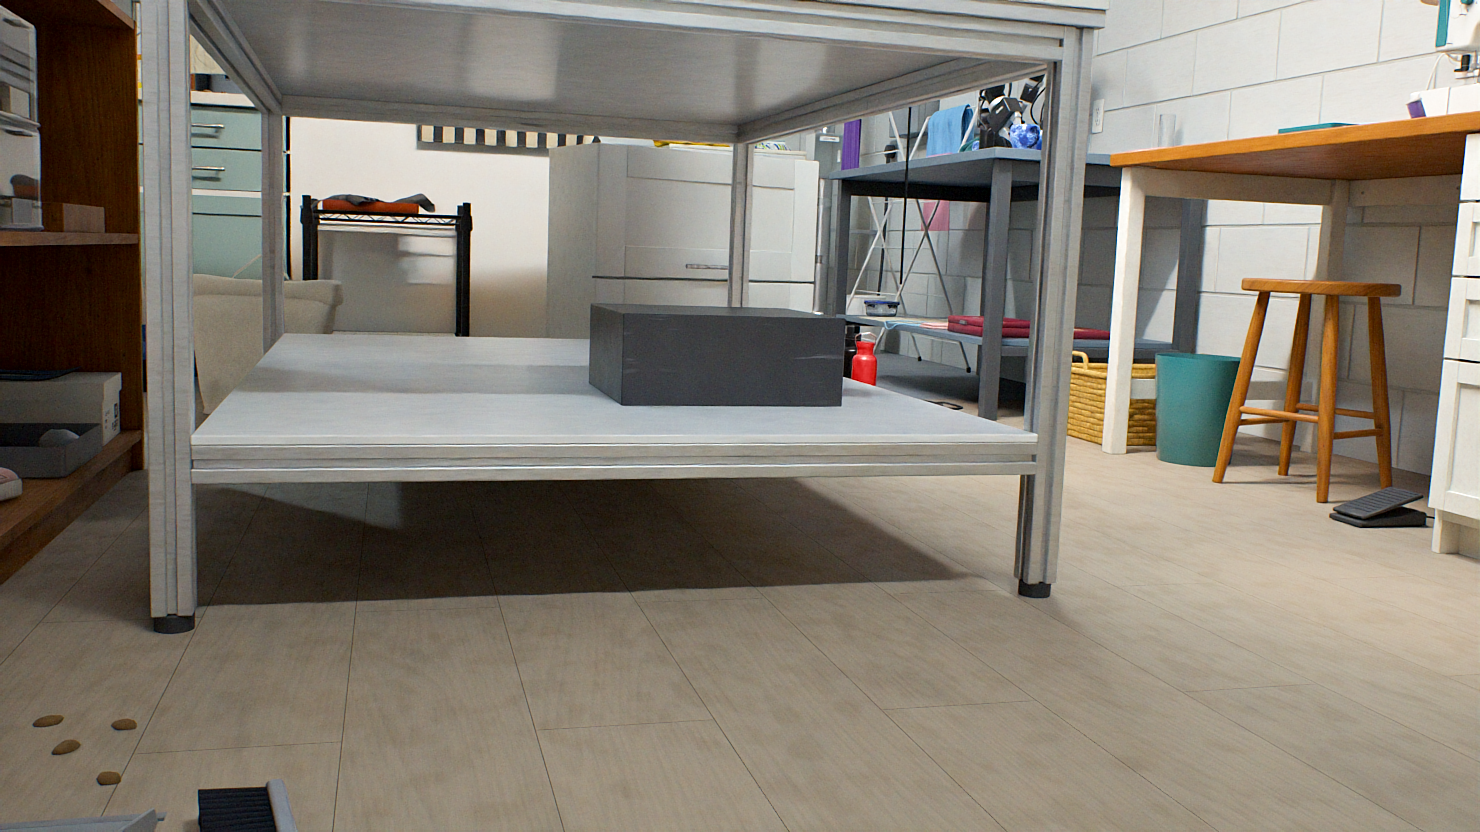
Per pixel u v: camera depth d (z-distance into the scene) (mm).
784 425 1803
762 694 1402
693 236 3890
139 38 4673
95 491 2246
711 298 3942
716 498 2502
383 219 4279
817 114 2753
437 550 1994
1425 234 3172
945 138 5685
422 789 1125
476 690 1379
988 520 2393
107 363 2523
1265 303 2850
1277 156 2780
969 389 4818
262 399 1861
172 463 1516
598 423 1749
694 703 1366
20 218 1824
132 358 2534
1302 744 1317
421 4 1528
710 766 1201
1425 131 2254
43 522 1912
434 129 4251
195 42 4865
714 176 3896
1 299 2461
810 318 2019
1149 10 4338
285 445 1540
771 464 1716
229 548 1955
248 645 1499
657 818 1087
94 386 2324
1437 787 1219
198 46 4869
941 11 1688
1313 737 1338
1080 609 1799
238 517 2169
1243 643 1666
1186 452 3152
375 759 1186
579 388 2167
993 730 1322
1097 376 3427
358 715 1294
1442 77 3123
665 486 2607
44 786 1102
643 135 3248
